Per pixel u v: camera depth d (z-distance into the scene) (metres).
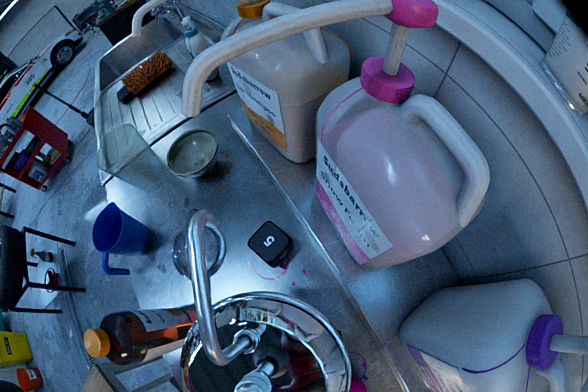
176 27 0.803
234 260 0.469
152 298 0.480
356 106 0.178
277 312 0.198
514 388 0.096
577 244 0.081
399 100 0.159
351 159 0.193
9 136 1.148
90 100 2.269
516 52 0.063
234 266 0.466
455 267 0.345
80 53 3.302
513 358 0.104
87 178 1.845
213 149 0.491
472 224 0.258
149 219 0.526
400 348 0.334
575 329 0.081
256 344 0.179
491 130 0.153
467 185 0.132
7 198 2.383
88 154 1.937
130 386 1.324
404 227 0.172
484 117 0.153
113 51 0.923
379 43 0.216
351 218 0.271
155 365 1.335
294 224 0.465
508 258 0.205
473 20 0.074
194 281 0.116
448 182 0.156
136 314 0.306
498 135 0.147
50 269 1.440
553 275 0.125
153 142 0.589
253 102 0.350
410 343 0.288
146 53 1.077
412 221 0.166
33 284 1.049
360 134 0.178
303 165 0.436
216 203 0.504
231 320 0.196
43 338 1.564
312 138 0.363
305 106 0.283
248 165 0.512
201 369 0.188
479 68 0.119
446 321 0.221
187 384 0.187
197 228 0.121
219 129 0.551
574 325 0.084
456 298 0.244
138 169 0.571
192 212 0.509
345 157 0.200
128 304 1.464
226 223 0.489
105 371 0.492
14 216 2.150
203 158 0.519
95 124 0.683
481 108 0.149
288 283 0.442
